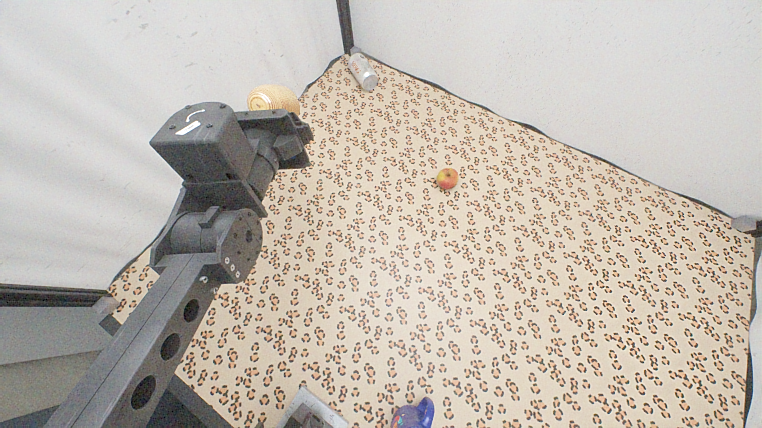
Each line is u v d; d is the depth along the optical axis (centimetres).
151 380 16.8
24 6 32.3
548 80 64.2
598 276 60.4
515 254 62.4
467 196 68.5
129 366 14.8
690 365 53.3
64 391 71.6
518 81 67.5
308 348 54.4
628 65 52.9
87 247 51.8
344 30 82.3
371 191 69.0
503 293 58.8
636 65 52.3
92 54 39.2
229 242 22.0
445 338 55.2
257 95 33.6
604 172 71.5
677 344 54.8
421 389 51.6
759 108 47.4
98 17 38.2
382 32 78.8
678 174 64.7
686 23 44.4
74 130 42.1
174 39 47.2
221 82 58.1
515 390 51.5
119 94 44.6
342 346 54.5
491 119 78.8
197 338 55.1
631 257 62.2
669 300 58.3
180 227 22.6
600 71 56.5
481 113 79.7
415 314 57.0
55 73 37.5
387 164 72.3
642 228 65.1
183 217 23.4
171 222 22.7
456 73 76.4
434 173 71.2
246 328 55.8
